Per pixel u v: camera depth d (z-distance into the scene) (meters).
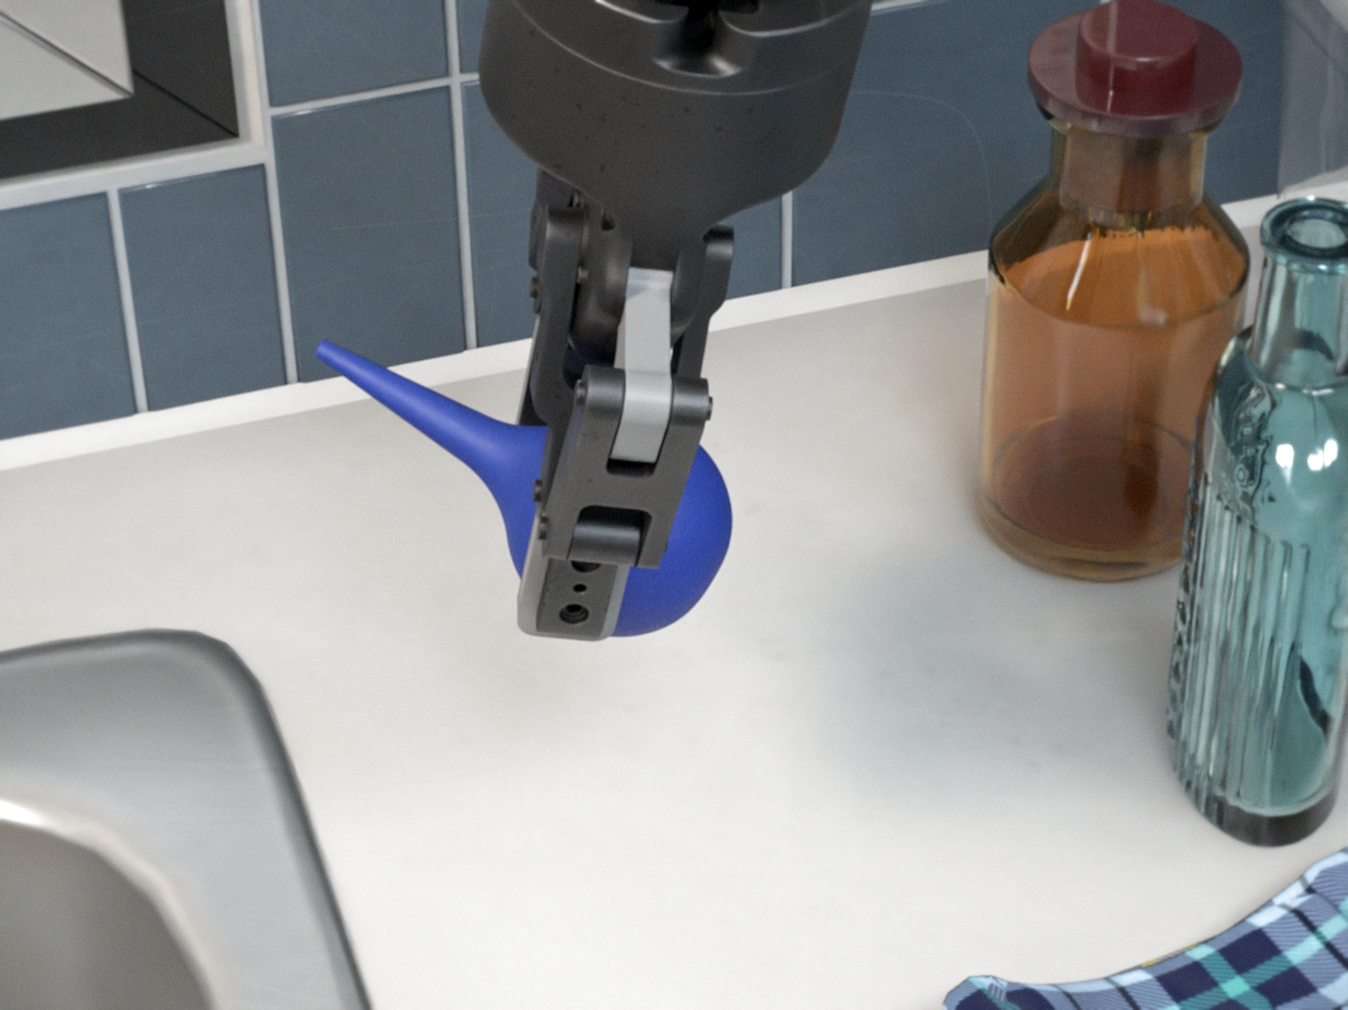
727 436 1.002
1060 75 0.871
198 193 0.964
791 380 1.023
